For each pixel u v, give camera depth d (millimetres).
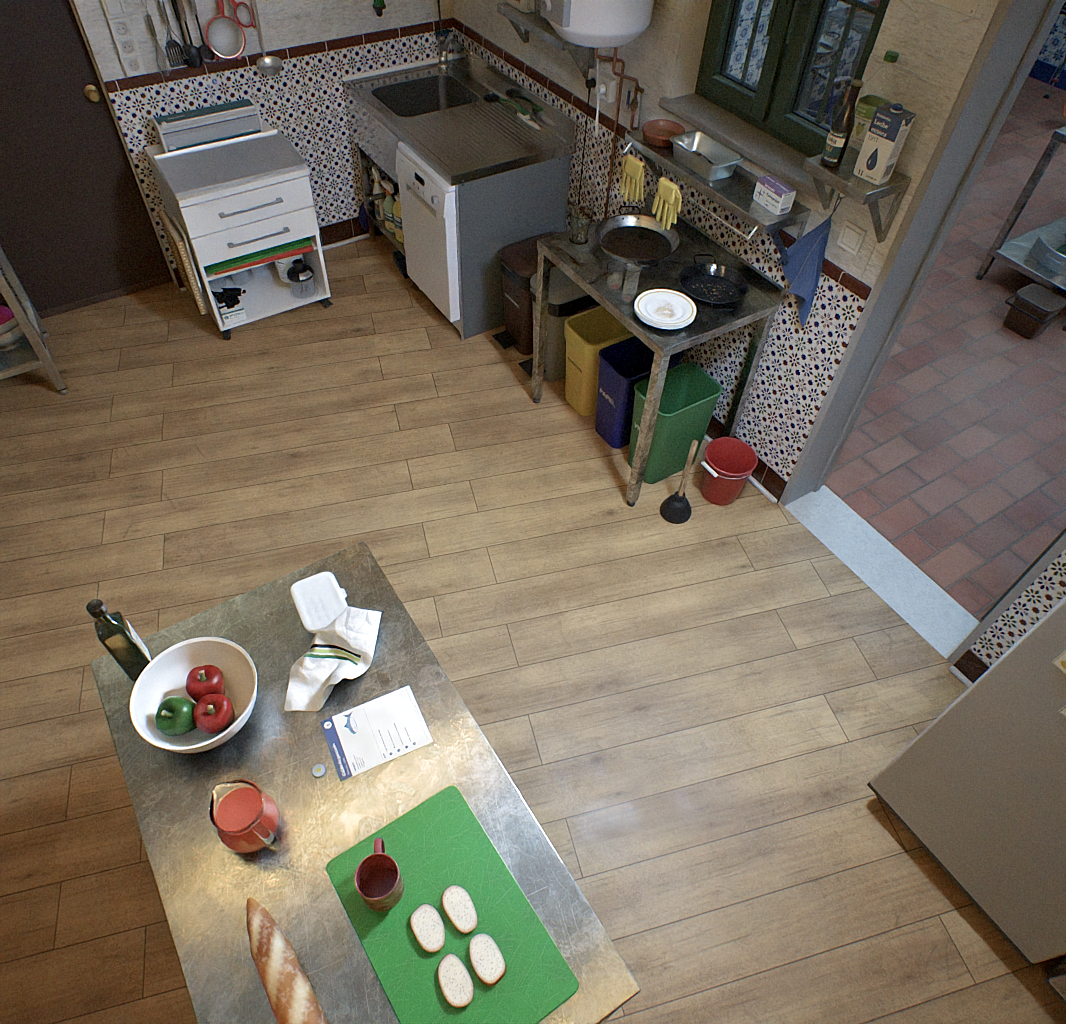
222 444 3418
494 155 3393
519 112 3636
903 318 2631
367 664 1761
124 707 1679
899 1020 2083
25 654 2724
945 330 4119
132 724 1655
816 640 2853
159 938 2162
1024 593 2408
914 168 2171
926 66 2029
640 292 2793
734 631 2869
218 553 3034
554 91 3454
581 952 1398
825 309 2644
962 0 1890
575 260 2906
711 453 3240
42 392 3608
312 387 3677
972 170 2209
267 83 3684
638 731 2605
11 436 3417
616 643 2823
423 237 3686
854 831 2407
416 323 4018
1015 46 1932
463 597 2934
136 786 1569
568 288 3367
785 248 2688
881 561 3098
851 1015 2087
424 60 4019
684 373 3216
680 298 2728
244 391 3647
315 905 1436
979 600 2988
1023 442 3573
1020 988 2139
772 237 2520
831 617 2920
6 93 3245
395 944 1388
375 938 1393
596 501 3262
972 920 2249
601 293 2782
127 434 3443
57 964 2113
